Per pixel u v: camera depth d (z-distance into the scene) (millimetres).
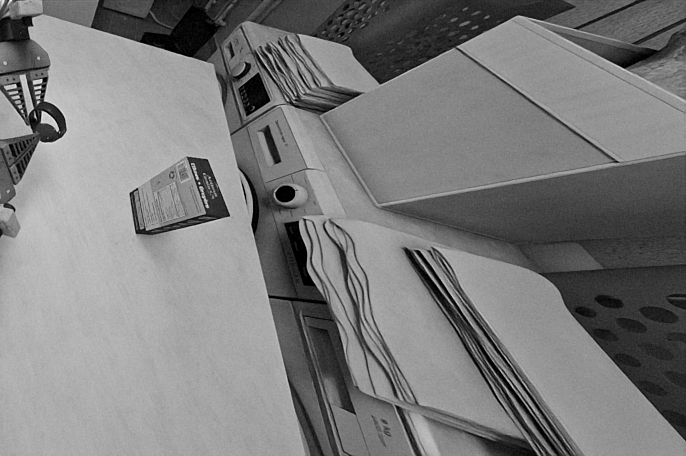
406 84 540
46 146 588
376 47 747
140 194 491
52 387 349
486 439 333
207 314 431
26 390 344
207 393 370
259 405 370
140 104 723
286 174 636
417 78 526
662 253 483
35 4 271
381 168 545
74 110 671
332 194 544
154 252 480
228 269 481
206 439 341
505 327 328
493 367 320
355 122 614
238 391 376
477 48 457
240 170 774
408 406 336
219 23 2370
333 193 546
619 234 434
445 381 319
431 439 330
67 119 648
